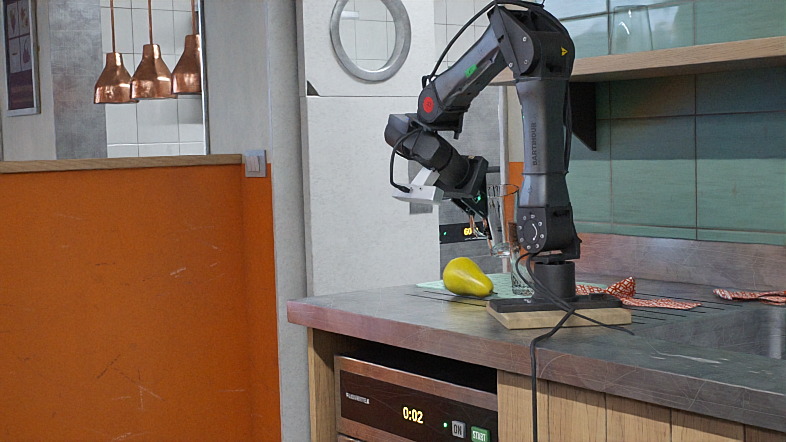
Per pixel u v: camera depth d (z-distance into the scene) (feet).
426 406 5.637
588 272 7.060
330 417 6.413
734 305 5.561
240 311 10.916
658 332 5.054
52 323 9.796
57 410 9.856
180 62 12.293
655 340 4.680
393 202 10.905
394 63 10.825
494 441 5.220
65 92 15.041
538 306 5.219
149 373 10.367
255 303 10.797
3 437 9.581
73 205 9.865
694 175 6.353
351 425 6.229
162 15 16.237
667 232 6.542
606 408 4.412
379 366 5.964
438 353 5.157
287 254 10.388
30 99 15.741
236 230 10.852
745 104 6.041
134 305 10.250
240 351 10.935
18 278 9.601
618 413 4.358
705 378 3.923
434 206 11.215
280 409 10.458
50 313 9.782
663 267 6.559
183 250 10.522
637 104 6.661
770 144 5.930
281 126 10.292
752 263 6.051
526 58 5.196
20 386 9.650
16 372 9.624
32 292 9.679
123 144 15.962
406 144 6.061
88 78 15.225
